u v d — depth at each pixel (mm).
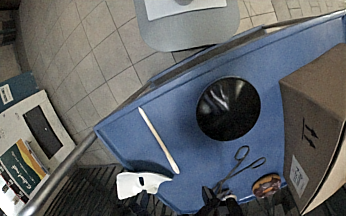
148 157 304
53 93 1124
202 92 201
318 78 112
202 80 208
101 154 1391
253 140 244
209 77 205
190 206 406
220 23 450
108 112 1087
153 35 508
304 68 153
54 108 1227
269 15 587
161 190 370
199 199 372
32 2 600
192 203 392
